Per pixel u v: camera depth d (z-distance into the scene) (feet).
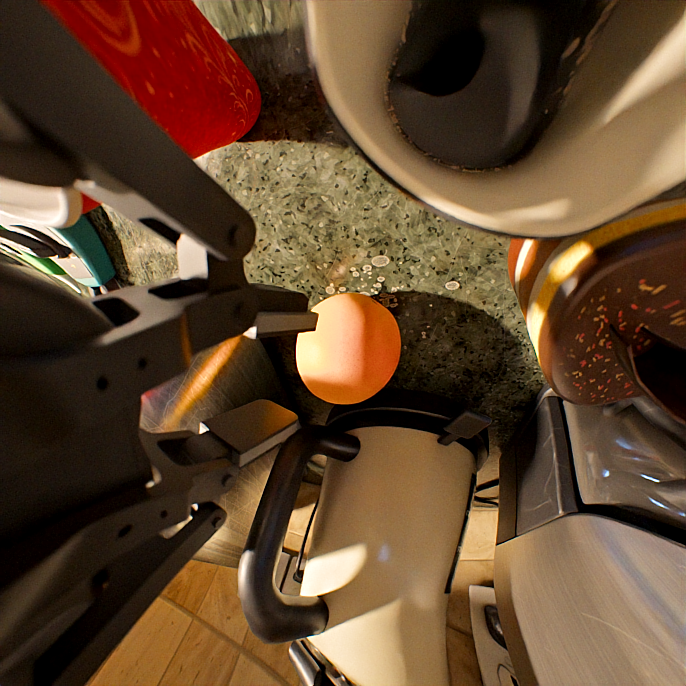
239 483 0.617
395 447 0.681
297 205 0.495
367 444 0.715
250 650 0.917
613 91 0.171
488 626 0.850
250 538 0.431
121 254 0.695
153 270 0.708
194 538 0.208
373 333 0.466
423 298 0.569
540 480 0.500
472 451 0.740
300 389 0.909
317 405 0.950
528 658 0.419
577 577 0.314
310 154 0.421
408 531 0.535
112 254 0.705
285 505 0.494
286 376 0.879
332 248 0.543
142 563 0.172
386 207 0.461
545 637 0.376
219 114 0.266
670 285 0.187
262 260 0.601
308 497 1.565
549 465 0.477
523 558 0.446
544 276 0.296
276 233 0.547
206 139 0.285
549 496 0.429
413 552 0.501
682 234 0.168
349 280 0.585
